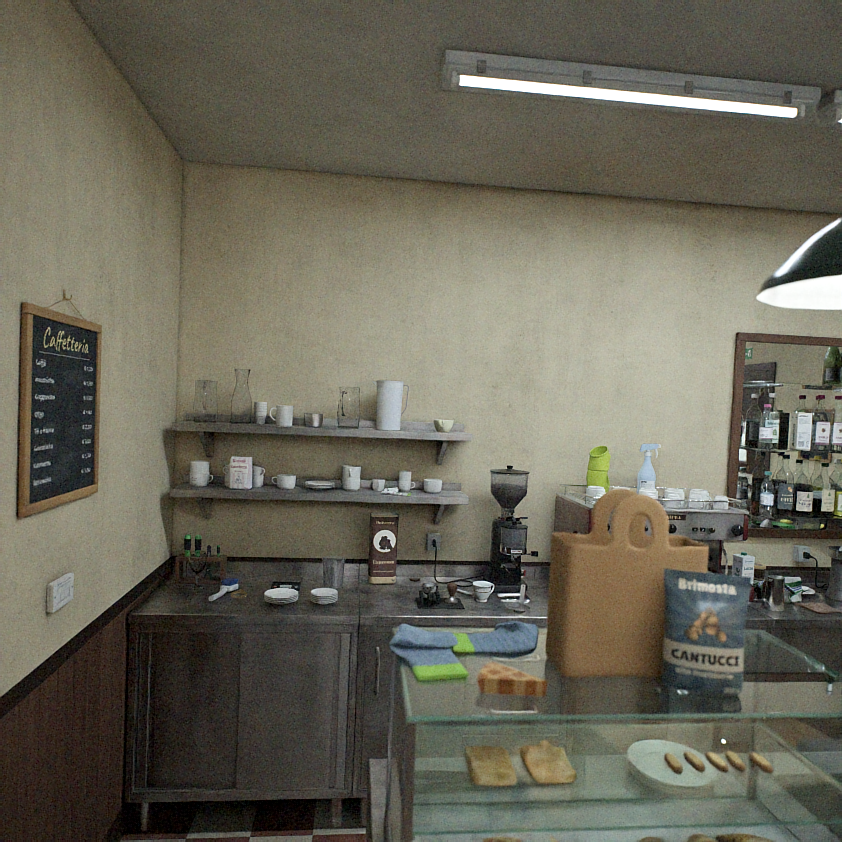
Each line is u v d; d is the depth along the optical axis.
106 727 2.321
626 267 3.262
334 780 2.621
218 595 2.693
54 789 1.920
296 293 3.096
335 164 2.977
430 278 3.160
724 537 2.820
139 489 2.577
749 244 3.325
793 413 3.300
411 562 3.205
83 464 2.002
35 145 1.662
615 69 2.030
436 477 3.202
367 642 2.595
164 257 2.783
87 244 1.999
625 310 3.270
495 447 3.227
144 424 2.607
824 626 2.777
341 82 2.212
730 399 3.348
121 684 2.459
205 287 3.050
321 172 3.086
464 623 2.610
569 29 1.850
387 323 3.147
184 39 1.988
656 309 3.287
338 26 1.884
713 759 1.213
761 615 2.796
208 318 3.057
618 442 3.293
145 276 2.548
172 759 2.557
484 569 3.220
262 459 3.109
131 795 2.519
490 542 3.244
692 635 1.075
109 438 2.241
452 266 3.169
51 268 1.773
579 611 1.122
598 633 1.129
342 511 3.160
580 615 1.123
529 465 3.249
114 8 1.843
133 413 2.473
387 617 2.576
